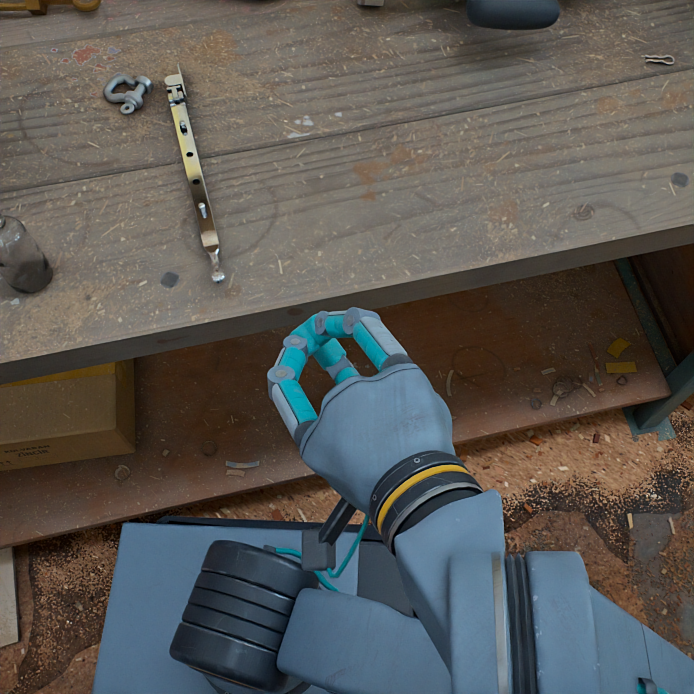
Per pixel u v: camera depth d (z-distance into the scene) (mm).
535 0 738
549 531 1449
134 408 1340
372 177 735
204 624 683
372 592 1151
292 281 684
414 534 366
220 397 1356
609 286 1461
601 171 740
